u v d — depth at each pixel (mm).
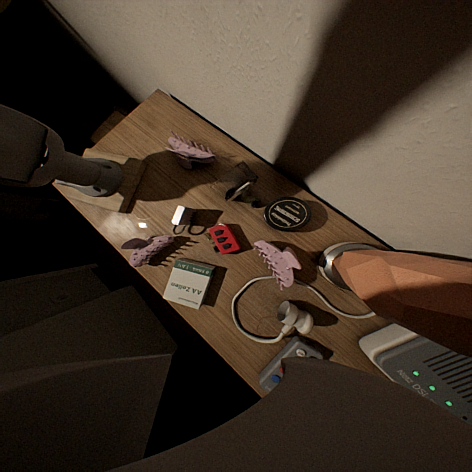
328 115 105
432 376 149
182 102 269
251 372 212
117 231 261
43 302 822
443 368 147
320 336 200
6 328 670
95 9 197
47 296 854
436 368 148
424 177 97
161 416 1062
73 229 1277
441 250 144
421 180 100
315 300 203
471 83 57
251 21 88
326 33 71
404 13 54
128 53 246
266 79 114
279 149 185
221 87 159
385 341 168
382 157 105
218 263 228
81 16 246
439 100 65
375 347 168
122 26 188
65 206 1304
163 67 207
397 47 61
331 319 199
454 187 90
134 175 245
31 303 788
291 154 177
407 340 160
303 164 178
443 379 147
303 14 71
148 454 1063
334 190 180
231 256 226
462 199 93
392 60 65
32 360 584
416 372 150
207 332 226
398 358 154
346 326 195
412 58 61
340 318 197
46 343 639
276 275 192
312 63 85
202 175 240
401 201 126
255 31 91
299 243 210
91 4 193
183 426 1032
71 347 683
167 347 997
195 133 246
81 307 815
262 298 215
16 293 783
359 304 194
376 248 179
